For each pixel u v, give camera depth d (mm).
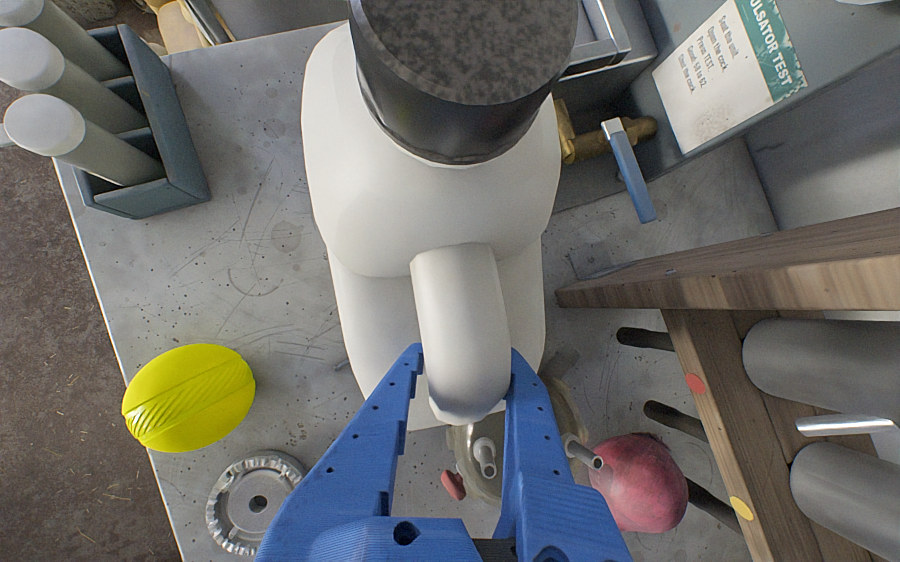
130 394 194
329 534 57
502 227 91
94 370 1064
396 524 56
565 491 65
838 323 146
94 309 1078
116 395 1068
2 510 999
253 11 461
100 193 227
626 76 274
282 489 252
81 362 1061
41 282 1062
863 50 161
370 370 131
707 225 339
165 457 249
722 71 221
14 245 1059
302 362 269
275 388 265
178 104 266
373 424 86
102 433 1054
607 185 318
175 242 262
